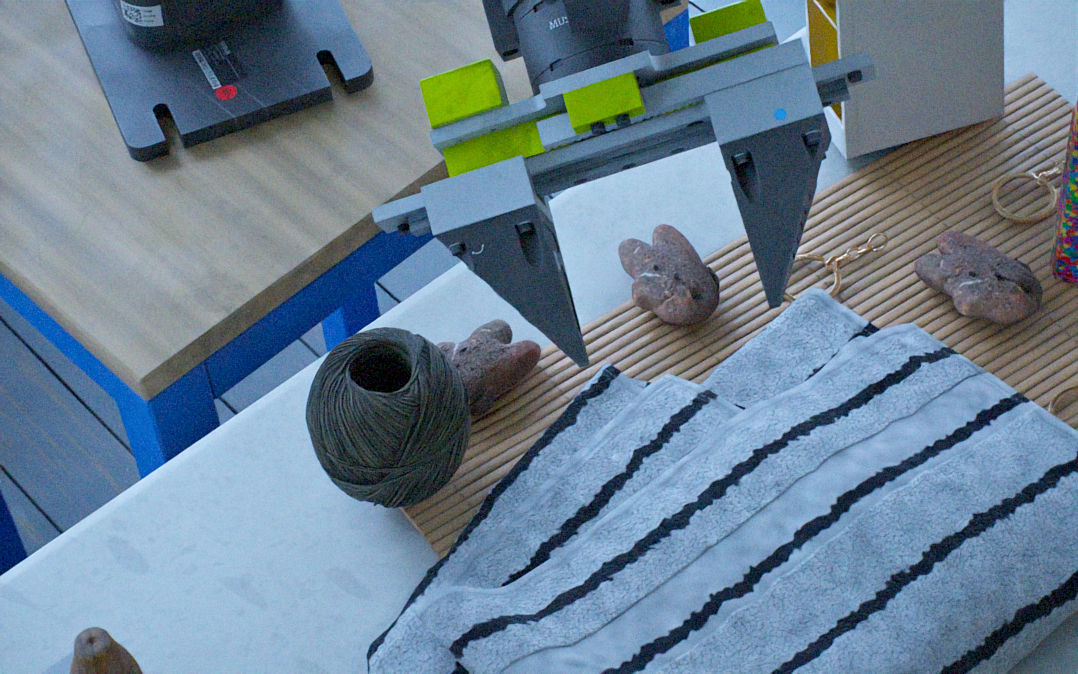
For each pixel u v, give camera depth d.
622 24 0.914
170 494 1.045
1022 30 1.199
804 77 0.901
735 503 0.977
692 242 1.121
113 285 1.111
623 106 0.901
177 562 1.021
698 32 0.937
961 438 1.007
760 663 0.928
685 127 0.922
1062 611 0.961
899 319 1.077
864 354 1.042
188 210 1.139
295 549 1.022
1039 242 1.101
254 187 1.146
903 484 0.980
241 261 1.116
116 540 1.031
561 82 0.908
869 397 1.022
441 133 0.925
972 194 1.123
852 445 0.996
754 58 0.905
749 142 0.903
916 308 1.080
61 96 1.196
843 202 1.125
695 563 0.959
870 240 1.098
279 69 1.184
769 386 1.046
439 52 1.199
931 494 0.977
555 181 0.929
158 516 1.038
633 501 0.987
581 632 0.941
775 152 0.902
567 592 0.955
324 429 0.975
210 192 1.146
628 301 1.094
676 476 0.992
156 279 1.112
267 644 0.991
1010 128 1.149
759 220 0.907
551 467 1.019
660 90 0.910
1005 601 0.952
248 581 1.012
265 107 1.168
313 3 1.214
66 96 1.196
